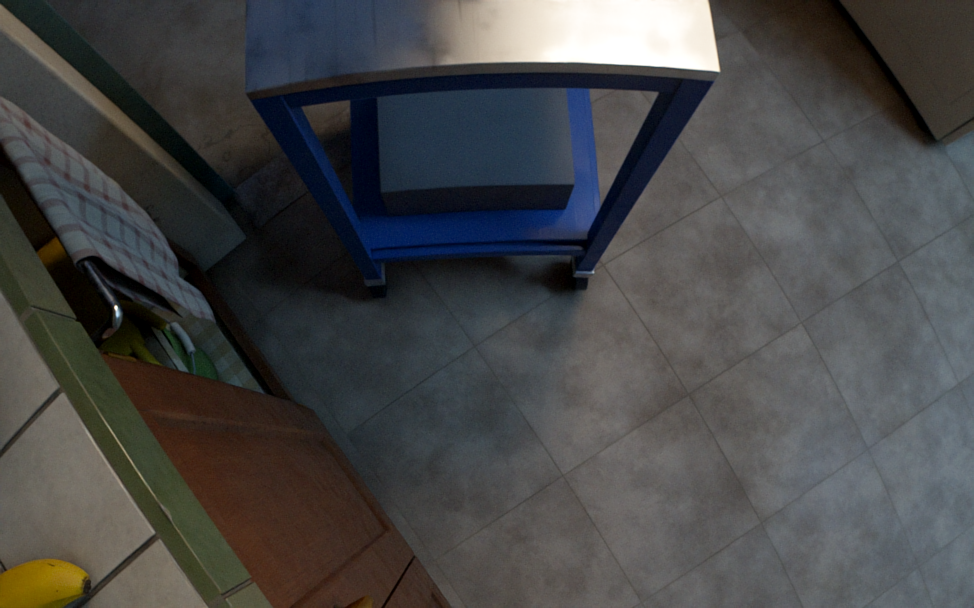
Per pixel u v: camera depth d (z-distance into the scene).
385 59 0.404
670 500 1.179
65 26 0.502
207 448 0.526
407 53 0.402
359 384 1.170
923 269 1.007
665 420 1.142
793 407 1.112
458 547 1.233
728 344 1.095
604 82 0.422
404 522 1.228
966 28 0.653
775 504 1.162
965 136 0.872
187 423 0.517
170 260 0.625
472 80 0.427
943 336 1.037
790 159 0.983
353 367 1.162
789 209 1.012
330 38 0.401
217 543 0.376
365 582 0.720
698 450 1.151
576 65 0.398
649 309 1.093
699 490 1.169
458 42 0.397
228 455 0.558
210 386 0.619
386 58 0.404
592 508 1.195
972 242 0.974
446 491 1.208
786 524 1.169
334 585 0.614
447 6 0.388
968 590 1.162
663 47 0.384
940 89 0.797
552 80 0.424
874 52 0.889
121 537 0.341
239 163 1.070
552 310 1.109
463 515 1.217
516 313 1.116
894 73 0.865
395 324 1.137
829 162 0.974
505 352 1.136
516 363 1.139
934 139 0.925
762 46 0.921
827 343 1.073
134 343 0.709
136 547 0.342
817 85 0.930
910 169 0.952
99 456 0.330
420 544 1.237
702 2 0.368
